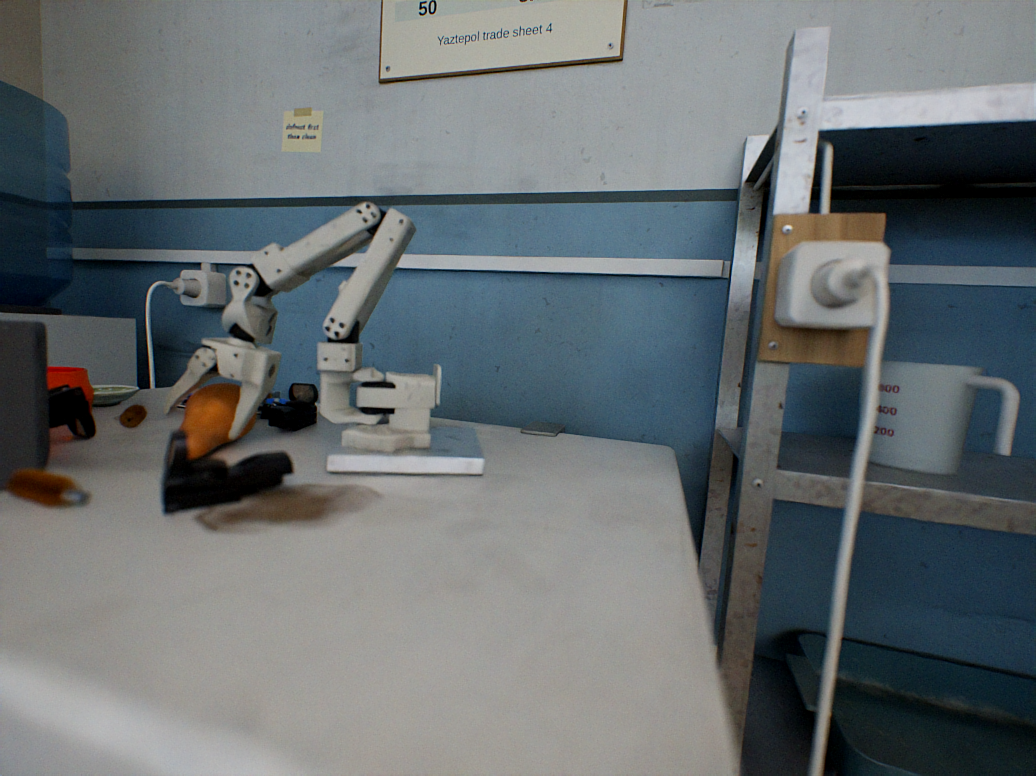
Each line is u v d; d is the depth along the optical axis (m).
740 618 0.492
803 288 0.405
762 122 0.686
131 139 1.022
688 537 0.355
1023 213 0.612
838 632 0.335
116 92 1.024
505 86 0.787
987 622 0.658
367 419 0.495
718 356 0.728
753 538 0.482
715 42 0.695
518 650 0.212
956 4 0.614
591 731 0.171
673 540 0.342
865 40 0.644
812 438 0.663
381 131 0.856
